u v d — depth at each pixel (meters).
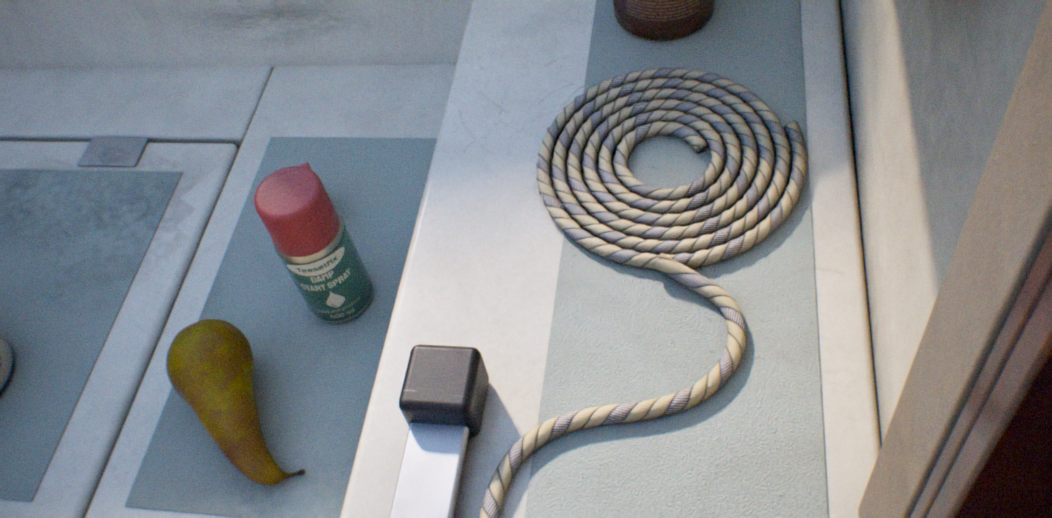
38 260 0.801
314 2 0.859
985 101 0.316
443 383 0.485
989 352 0.256
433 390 0.483
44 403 0.711
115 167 0.859
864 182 0.550
